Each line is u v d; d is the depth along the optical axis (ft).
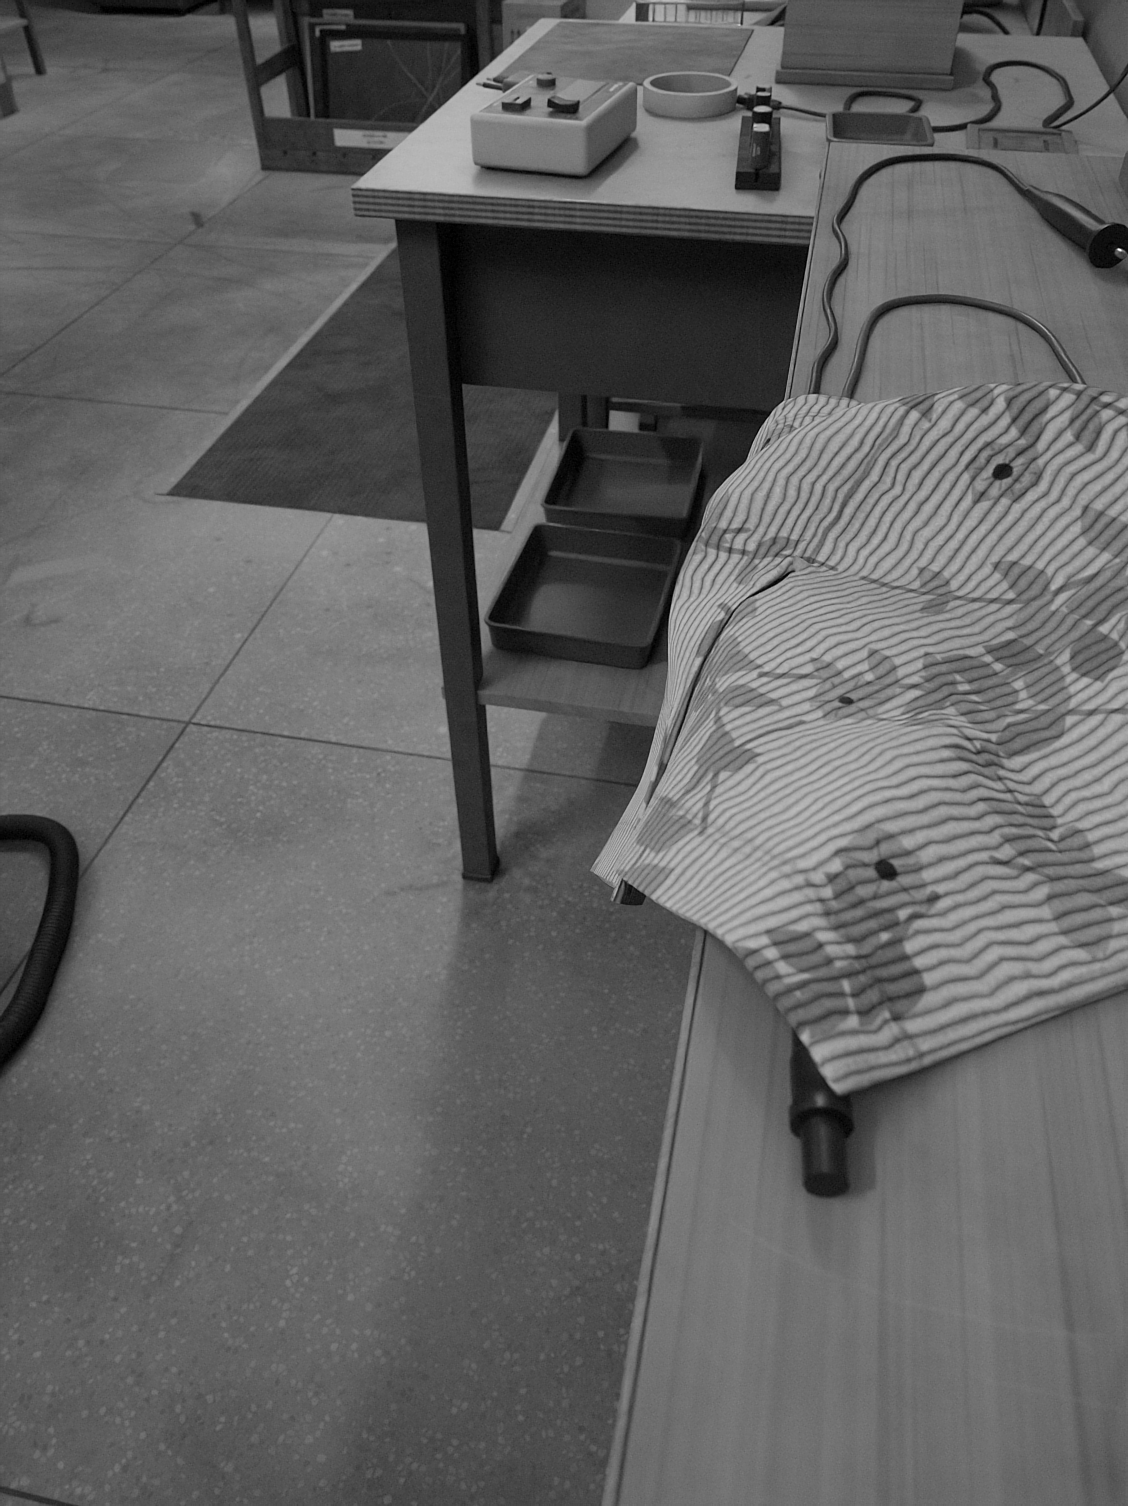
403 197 2.815
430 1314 3.379
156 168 11.804
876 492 1.138
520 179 2.860
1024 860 0.858
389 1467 3.086
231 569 6.305
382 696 5.490
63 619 5.967
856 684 1.015
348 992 4.227
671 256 2.953
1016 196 2.123
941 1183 0.709
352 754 5.187
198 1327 3.355
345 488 6.942
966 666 1.028
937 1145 0.727
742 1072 0.767
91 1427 3.162
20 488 6.973
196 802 4.965
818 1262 0.673
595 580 4.449
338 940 4.405
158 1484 3.059
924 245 1.934
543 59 3.799
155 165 11.882
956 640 1.051
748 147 2.907
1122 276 1.825
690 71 3.664
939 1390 0.622
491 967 4.307
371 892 4.583
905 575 1.136
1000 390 1.069
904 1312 0.652
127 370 8.207
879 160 2.294
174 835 4.820
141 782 5.059
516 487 6.942
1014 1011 0.786
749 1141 0.730
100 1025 4.127
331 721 5.356
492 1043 4.063
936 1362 0.632
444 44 11.163
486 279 3.093
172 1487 3.054
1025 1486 0.588
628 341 3.127
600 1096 3.906
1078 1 4.420
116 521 6.684
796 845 0.839
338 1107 3.880
